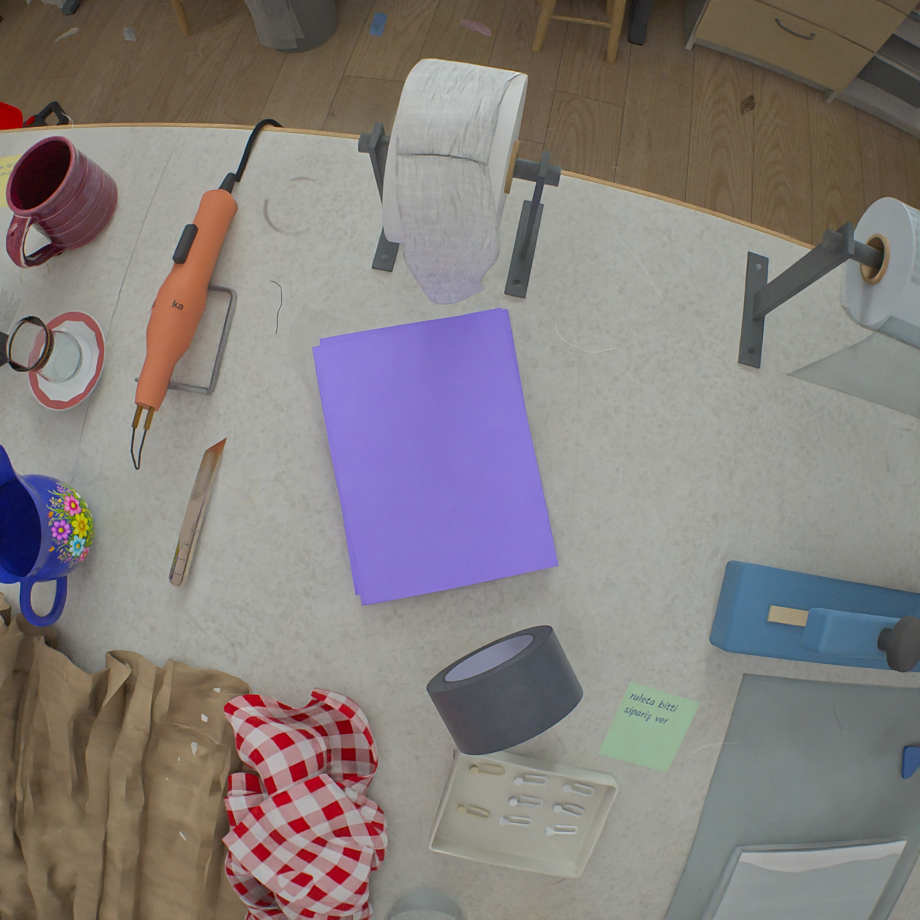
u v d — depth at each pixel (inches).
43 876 20.27
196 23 63.12
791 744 22.24
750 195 60.81
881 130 61.82
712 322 23.57
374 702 22.53
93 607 22.79
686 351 23.48
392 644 22.70
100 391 23.46
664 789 22.17
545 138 61.26
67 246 23.37
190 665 22.63
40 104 62.58
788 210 60.71
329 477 23.16
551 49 62.27
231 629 22.74
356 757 22.22
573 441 23.23
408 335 22.80
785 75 62.18
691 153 61.18
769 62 58.61
